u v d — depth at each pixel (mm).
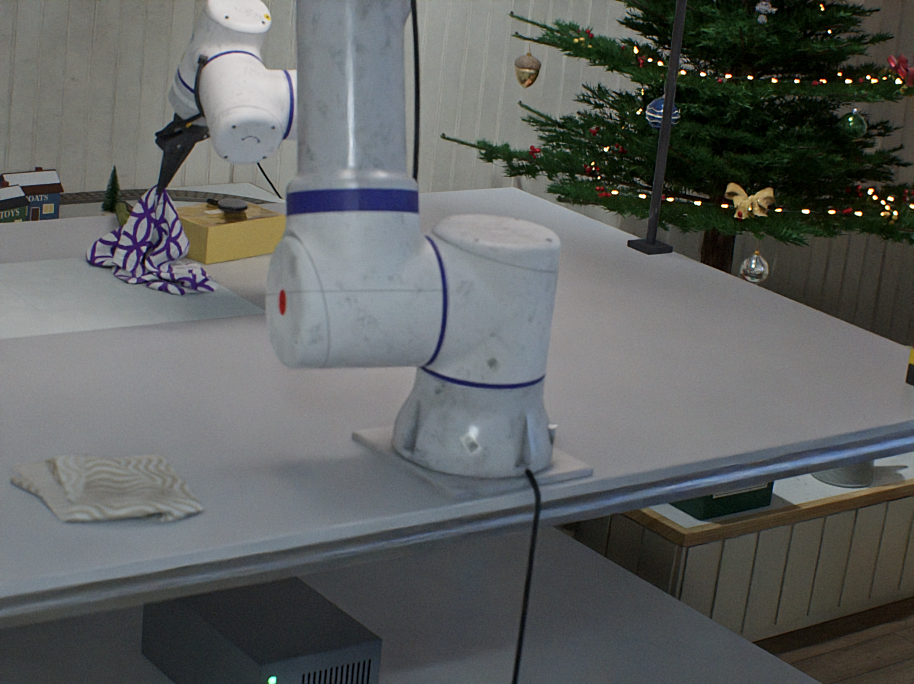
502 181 5282
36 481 2259
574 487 2458
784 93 4211
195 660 3082
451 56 5059
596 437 2625
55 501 2210
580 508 2497
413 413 2445
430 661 3331
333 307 2285
